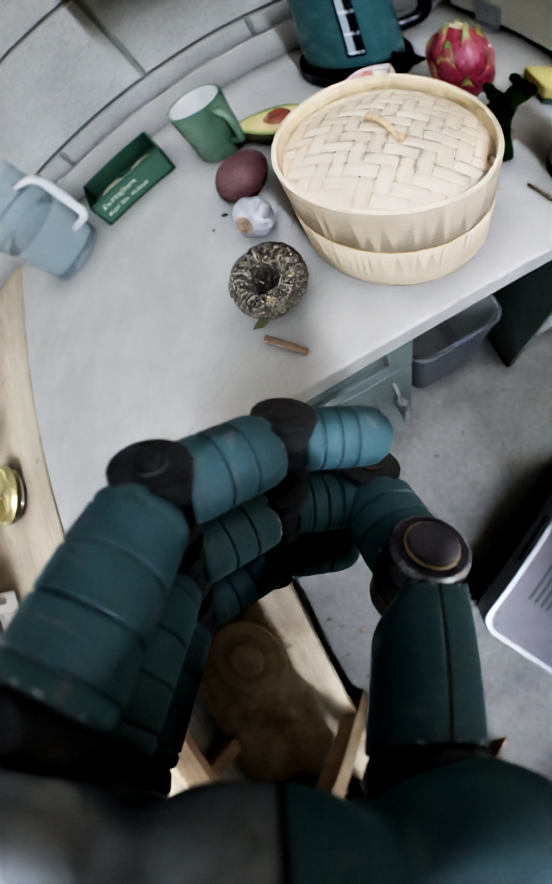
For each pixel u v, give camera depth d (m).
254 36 0.366
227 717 1.107
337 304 0.335
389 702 0.084
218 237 0.394
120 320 0.435
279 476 0.128
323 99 0.258
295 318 0.348
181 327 0.396
